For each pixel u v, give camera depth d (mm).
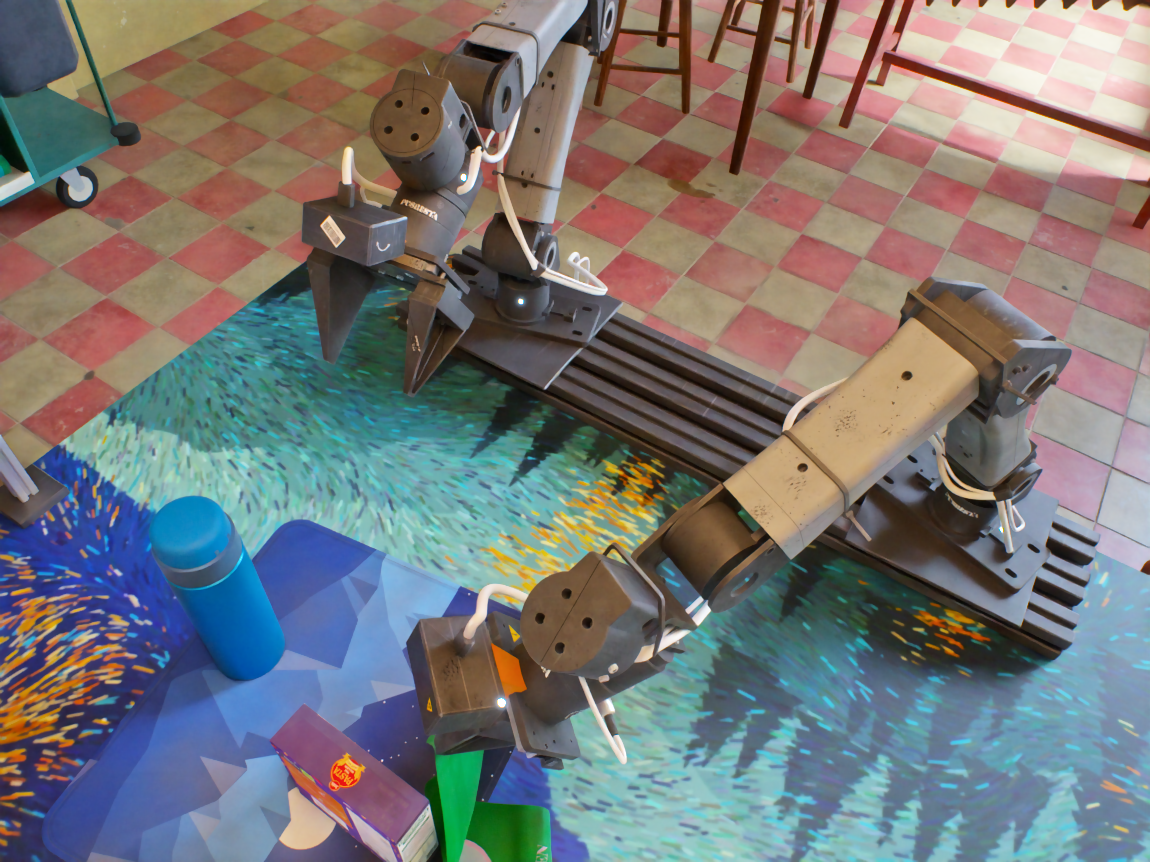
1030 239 2690
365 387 1077
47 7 2138
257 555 913
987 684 871
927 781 804
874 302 2445
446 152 676
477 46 792
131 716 795
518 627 641
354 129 2848
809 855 755
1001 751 826
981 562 898
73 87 2849
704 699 842
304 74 3057
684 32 2858
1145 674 888
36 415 1997
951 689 865
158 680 819
